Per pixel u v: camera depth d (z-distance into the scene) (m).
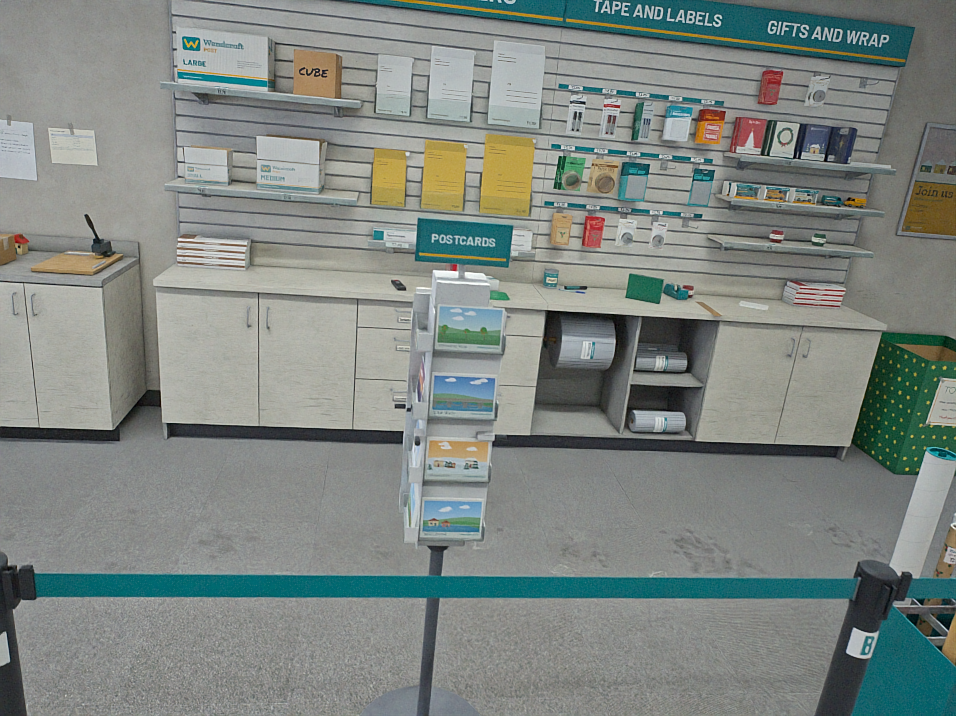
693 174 3.911
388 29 3.603
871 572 1.385
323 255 3.929
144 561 2.774
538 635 2.587
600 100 3.839
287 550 2.928
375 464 3.697
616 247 4.114
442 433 1.727
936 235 4.338
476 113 3.795
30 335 3.367
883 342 4.323
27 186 3.655
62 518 2.991
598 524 3.347
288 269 3.882
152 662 2.296
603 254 4.119
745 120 3.877
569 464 3.906
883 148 4.134
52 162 3.630
